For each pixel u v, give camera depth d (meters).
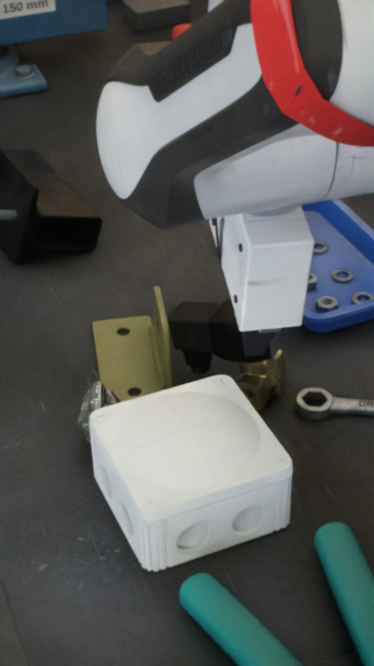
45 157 1.244
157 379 0.933
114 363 0.951
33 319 1.010
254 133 0.488
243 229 0.768
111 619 0.747
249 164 0.600
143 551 0.770
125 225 1.131
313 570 0.777
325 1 0.431
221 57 0.489
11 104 1.348
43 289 1.046
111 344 0.971
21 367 0.956
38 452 0.874
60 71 1.418
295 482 0.844
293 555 0.788
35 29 1.385
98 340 0.976
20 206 1.062
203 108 0.517
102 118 0.617
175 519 0.756
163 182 0.583
